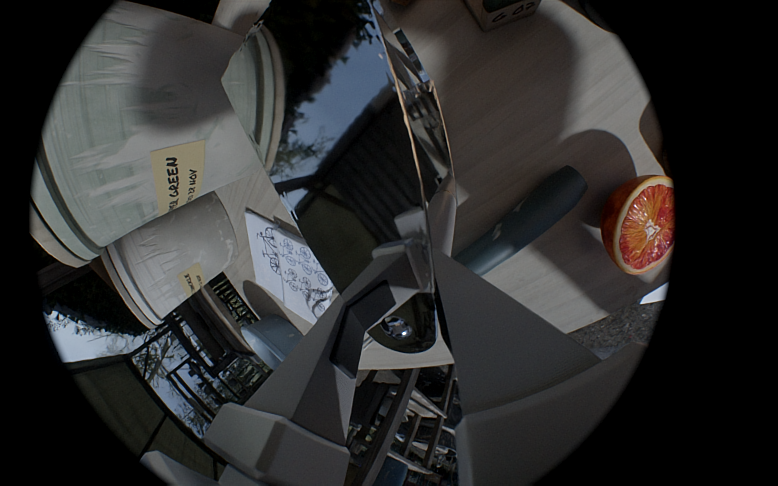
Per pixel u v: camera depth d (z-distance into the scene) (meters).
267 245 0.316
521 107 0.104
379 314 0.052
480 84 0.113
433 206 0.119
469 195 0.149
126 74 0.064
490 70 0.105
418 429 1.020
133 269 0.199
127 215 0.108
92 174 0.066
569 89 0.079
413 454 2.953
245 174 0.243
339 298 0.064
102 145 0.066
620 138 0.067
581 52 0.062
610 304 0.097
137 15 0.057
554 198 0.094
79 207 0.063
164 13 0.077
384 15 0.084
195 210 0.318
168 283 0.252
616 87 0.056
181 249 0.277
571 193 0.086
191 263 0.295
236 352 0.879
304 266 0.273
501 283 0.158
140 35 0.063
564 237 0.115
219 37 0.124
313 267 0.263
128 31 0.055
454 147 0.142
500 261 0.125
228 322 0.625
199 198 0.339
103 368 0.807
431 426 0.984
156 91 0.087
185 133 0.121
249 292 0.482
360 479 0.426
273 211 0.286
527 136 0.110
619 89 0.055
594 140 0.080
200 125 0.130
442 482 2.562
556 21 0.062
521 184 0.124
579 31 0.056
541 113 0.098
